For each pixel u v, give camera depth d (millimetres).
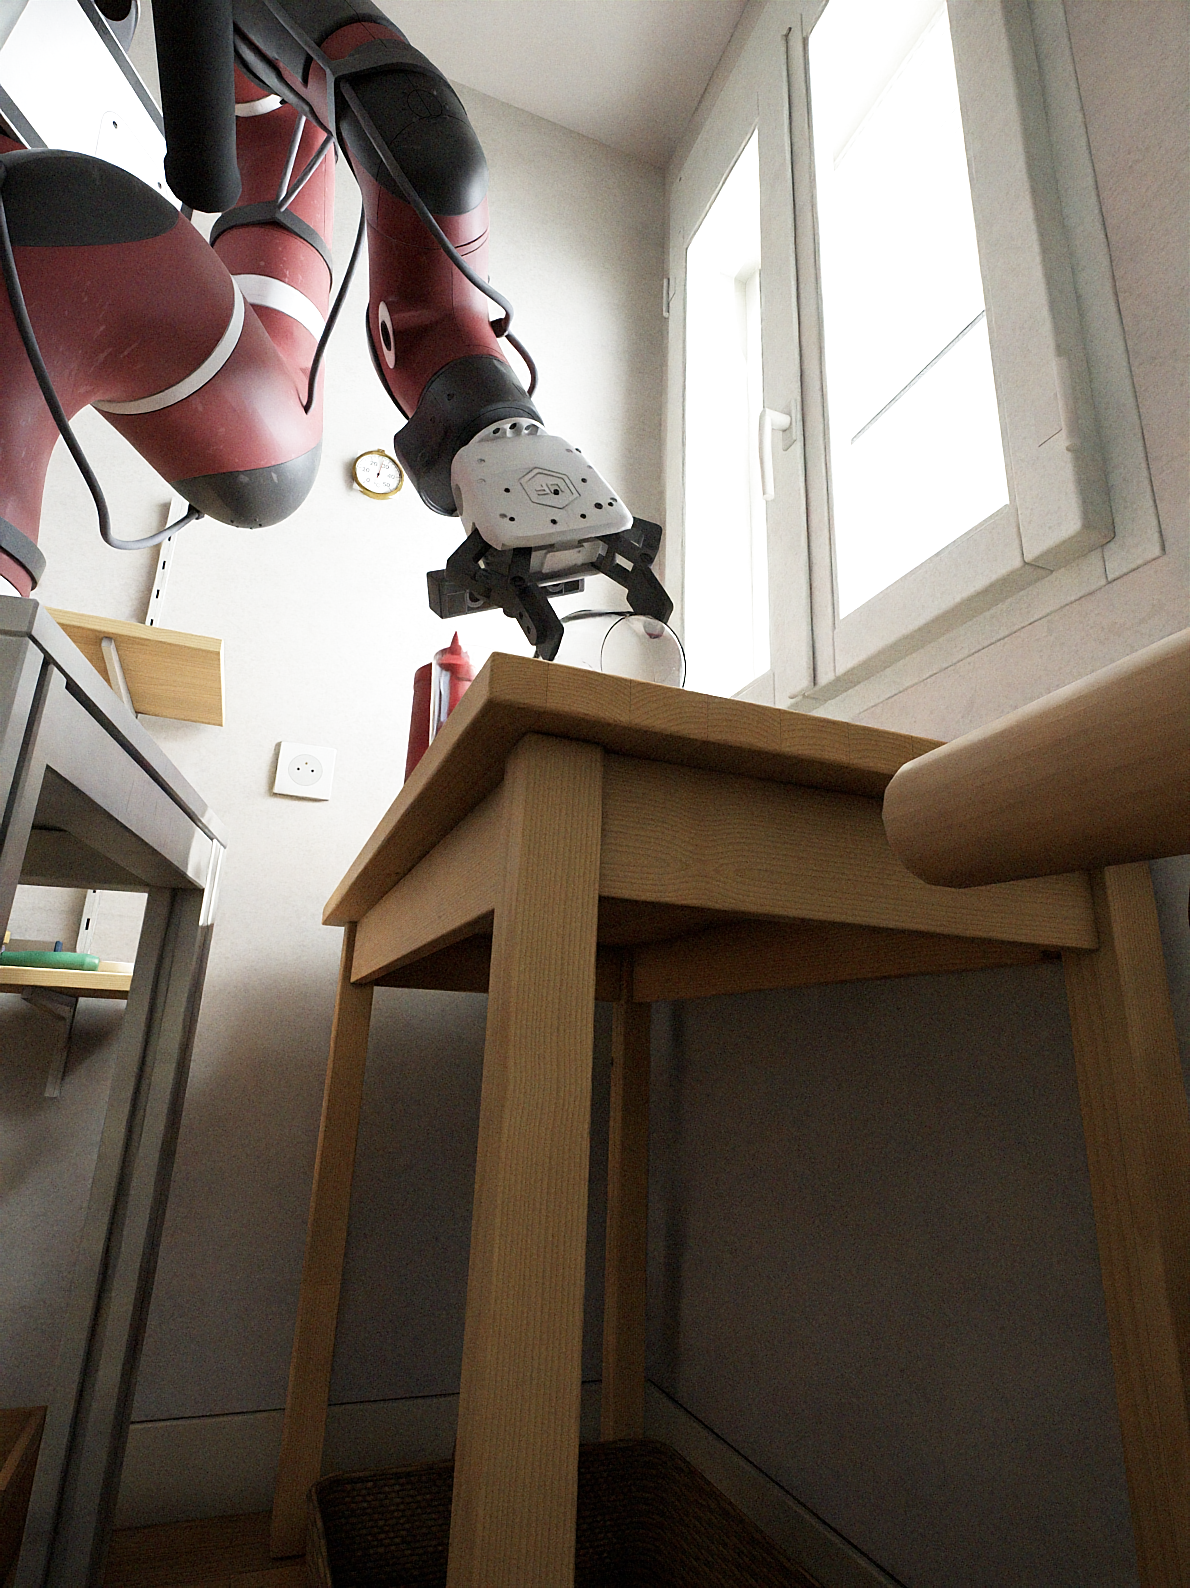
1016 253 841
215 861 644
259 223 756
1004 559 798
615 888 470
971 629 883
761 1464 1008
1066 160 854
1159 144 761
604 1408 1171
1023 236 836
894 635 930
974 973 819
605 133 1949
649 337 1860
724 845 502
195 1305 1116
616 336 1826
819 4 1309
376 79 545
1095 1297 664
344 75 538
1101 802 124
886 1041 917
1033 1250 719
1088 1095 580
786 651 1106
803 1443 947
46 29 592
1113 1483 631
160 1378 1083
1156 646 121
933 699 925
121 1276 551
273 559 1423
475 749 497
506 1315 382
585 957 440
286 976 1260
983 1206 772
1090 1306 666
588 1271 1301
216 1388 1100
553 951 435
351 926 1190
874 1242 891
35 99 582
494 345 637
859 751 503
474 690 460
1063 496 745
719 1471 1063
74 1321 540
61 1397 528
